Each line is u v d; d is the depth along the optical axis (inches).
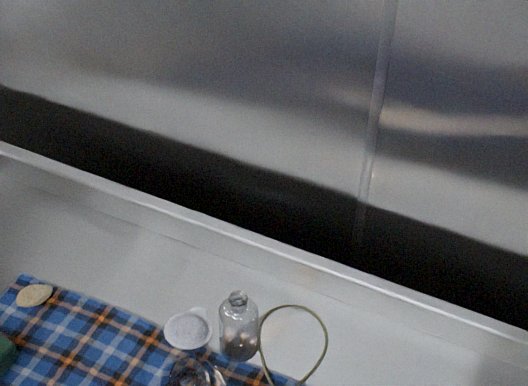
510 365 43.89
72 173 48.33
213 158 46.19
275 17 36.66
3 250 48.24
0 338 43.00
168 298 46.35
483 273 43.99
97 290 46.69
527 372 43.65
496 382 43.36
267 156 44.11
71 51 44.29
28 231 48.96
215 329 45.25
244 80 40.47
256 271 47.26
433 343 44.64
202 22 38.72
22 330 45.31
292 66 38.45
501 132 36.25
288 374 43.74
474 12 32.30
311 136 41.51
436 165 39.41
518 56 32.97
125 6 40.03
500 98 34.89
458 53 34.06
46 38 44.34
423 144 38.73
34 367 44.08
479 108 35.76
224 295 46.42
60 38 43.86
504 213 39.95
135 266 47.54
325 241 47.70
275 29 37.18
